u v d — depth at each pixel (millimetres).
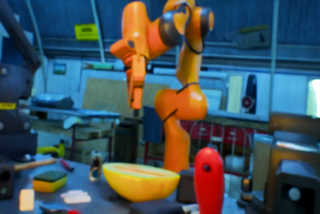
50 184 847
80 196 811
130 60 951
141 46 950
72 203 791
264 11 6870
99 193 895
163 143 5256
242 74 7946
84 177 1044
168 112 1318
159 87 6861
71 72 10074
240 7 7034
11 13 1103
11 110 1115
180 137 1300
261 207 770
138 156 6678
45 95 4532
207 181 292
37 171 1052
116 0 8211
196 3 7402
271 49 7115
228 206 910
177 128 1324
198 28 1346
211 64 8229
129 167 895
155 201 712
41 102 4390
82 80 7730
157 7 7838
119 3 8220
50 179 848
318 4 6377
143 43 959
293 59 6981
